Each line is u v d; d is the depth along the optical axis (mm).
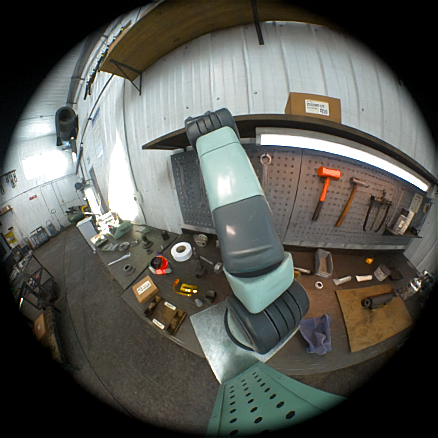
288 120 220
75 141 1412
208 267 628
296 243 704
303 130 238
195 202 758
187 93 436
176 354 488
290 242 719
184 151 625
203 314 221
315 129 228
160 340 587
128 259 686
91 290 818
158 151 711
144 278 489
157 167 792
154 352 453
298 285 120
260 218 113
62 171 1996
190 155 598
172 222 1061
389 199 224
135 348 424
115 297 890
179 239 895
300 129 241
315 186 446
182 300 427
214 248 786
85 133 1000
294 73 218
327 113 175
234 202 124
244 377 66
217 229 127
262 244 108
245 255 107
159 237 982
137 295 385
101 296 813
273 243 105
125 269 554
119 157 885
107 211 2035
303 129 258
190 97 449
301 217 551
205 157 144
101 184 1488
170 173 779
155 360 381
